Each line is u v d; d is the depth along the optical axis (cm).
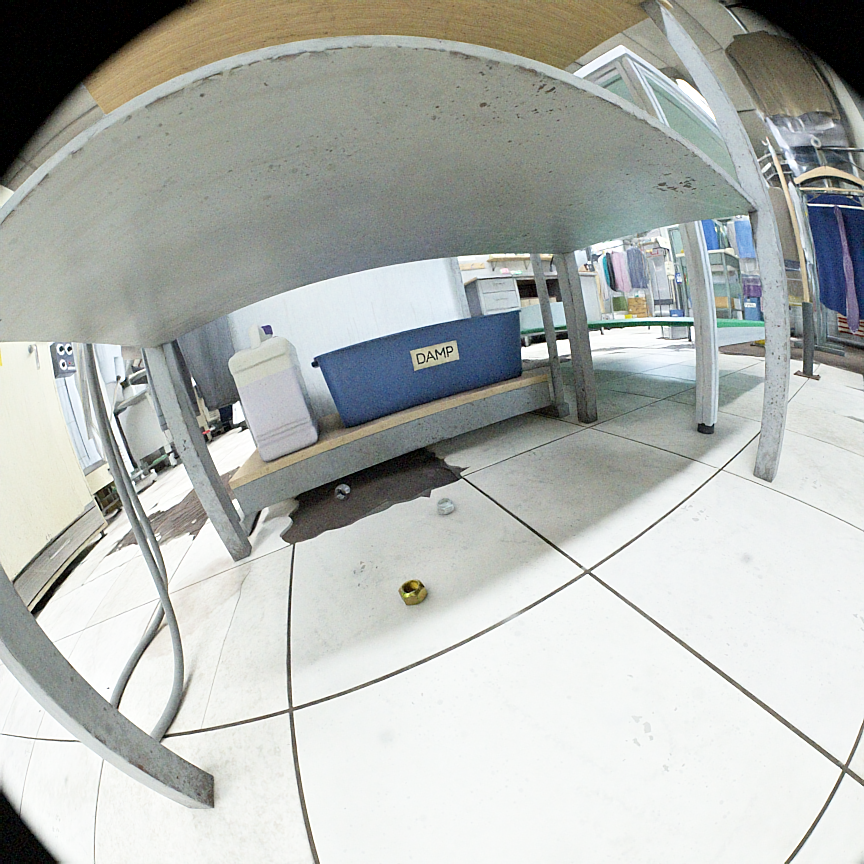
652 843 7.8
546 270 394.2
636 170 17.2
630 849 8.0
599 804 11.6
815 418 46.8
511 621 27.9
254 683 24.2
